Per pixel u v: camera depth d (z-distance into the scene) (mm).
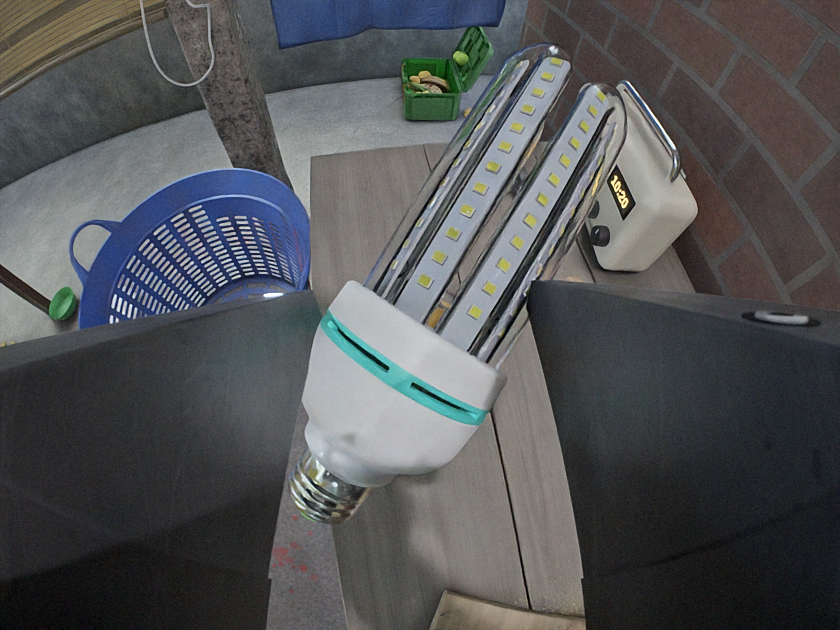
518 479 345
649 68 460
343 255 457
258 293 1300
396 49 1813
